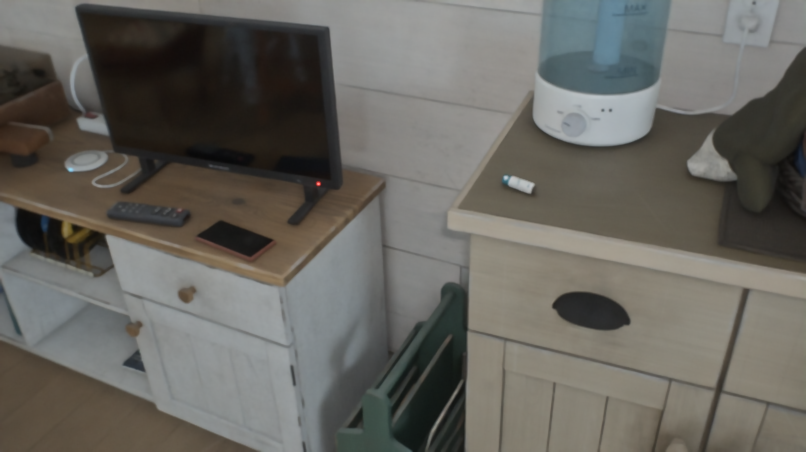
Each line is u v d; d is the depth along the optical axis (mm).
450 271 1726
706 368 980
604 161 1096
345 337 1671
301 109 1425
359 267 1655
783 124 894
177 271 1492
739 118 1020
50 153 1796
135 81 1535
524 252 996
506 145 1148
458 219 994
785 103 889
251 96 1450
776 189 991
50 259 1855
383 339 1874
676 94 1286
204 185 1642
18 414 1899
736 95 1242
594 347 1034
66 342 2020
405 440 1593
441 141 1555
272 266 1379
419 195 1654
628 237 929
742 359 952
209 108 1503
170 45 1455
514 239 976
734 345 947
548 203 1002
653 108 1130
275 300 1397
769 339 922
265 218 1520
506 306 1057
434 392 1701
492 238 1005
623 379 1044
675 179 1046
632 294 965
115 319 2095
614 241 922
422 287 1793
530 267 1005
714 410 1025
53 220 1770
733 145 981
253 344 1501
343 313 1635
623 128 1108
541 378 1102
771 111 966
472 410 1196
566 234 941
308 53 1354
